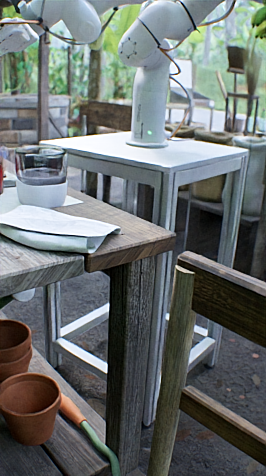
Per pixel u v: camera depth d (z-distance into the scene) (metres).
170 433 0.585
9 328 0.938
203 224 2.467
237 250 2.246
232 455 1.130
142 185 2.516
